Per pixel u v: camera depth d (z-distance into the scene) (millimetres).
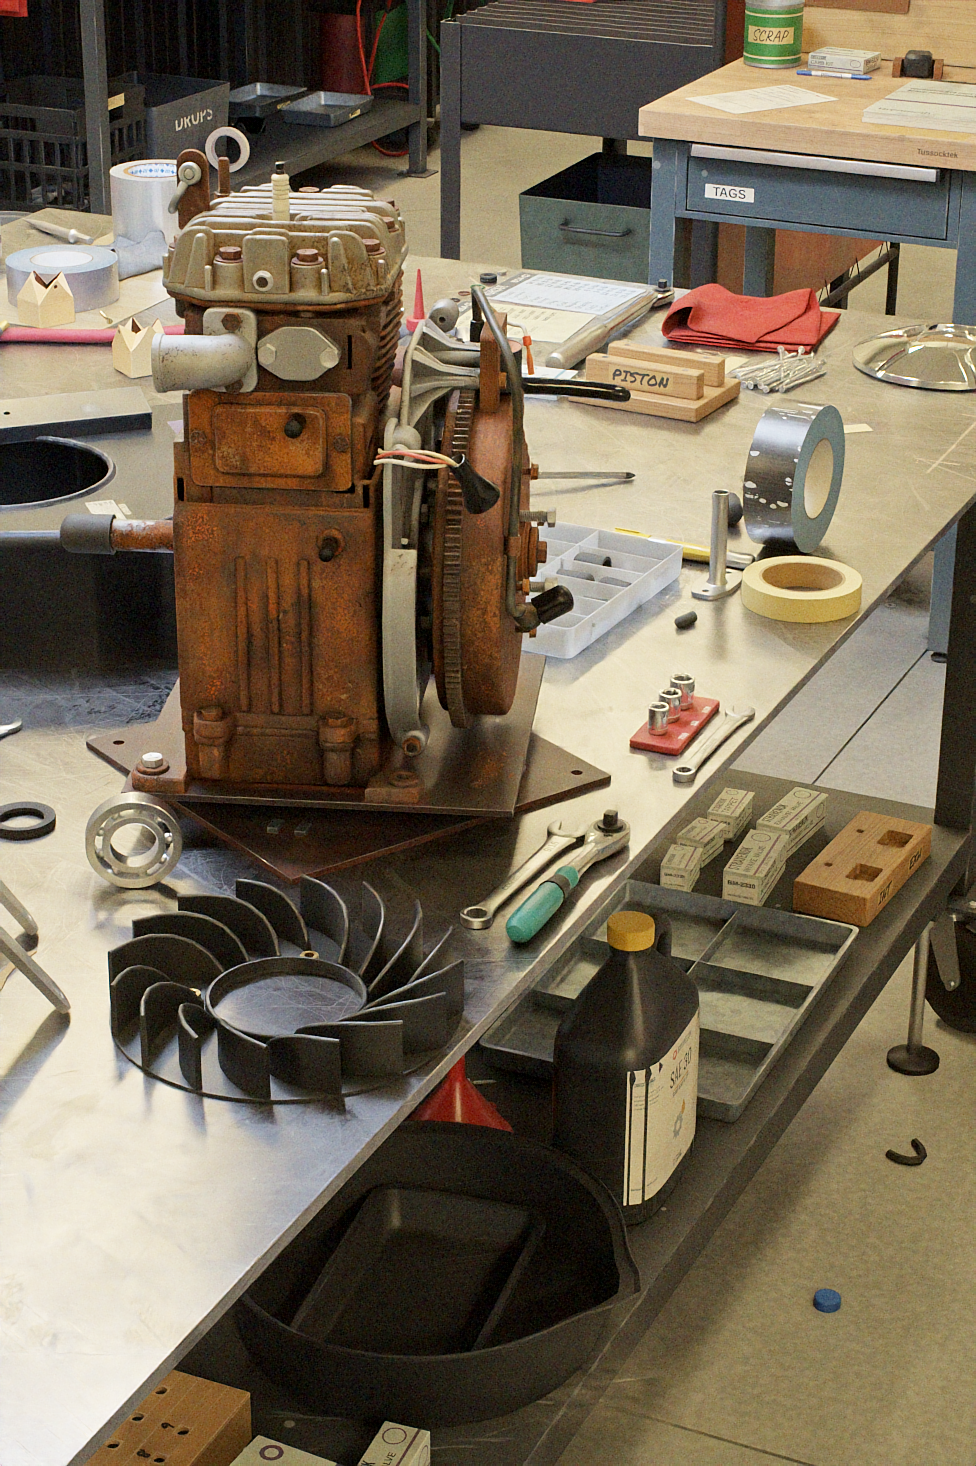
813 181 4592
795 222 4640
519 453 2097
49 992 1915
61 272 3472
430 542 2194
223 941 1994
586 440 3075
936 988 3685
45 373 3289
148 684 2461
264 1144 1792
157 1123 1814
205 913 2017
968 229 4511
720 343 3403
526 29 5626
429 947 2030
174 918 1987
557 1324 2479
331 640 2123
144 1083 1859
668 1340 3086
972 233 4511
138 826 2206
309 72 8753
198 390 2056
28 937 2041
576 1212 2694
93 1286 1653
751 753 4483
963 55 4949
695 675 2484
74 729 2373
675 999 2758
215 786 2180
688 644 2549
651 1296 2694
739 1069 3038
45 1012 1943
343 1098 1843
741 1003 3168
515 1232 2719
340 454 2065
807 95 4732
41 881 2121
